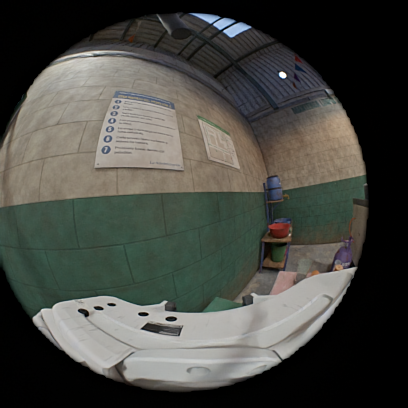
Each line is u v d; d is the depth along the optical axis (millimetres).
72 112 251
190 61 1521
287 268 876
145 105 495
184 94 725
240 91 1842
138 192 454
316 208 933
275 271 970
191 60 1480
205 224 640
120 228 396
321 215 819
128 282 369
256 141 1864
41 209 194
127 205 423
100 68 259
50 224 219
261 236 1244
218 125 919
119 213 401
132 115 449
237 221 851
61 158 258
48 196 222
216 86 1537
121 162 416
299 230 1265
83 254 290
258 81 1200
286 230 906
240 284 876
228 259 749
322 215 796
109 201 383
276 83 818
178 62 987
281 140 1414
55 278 172
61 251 231
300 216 1267
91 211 338
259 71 940
